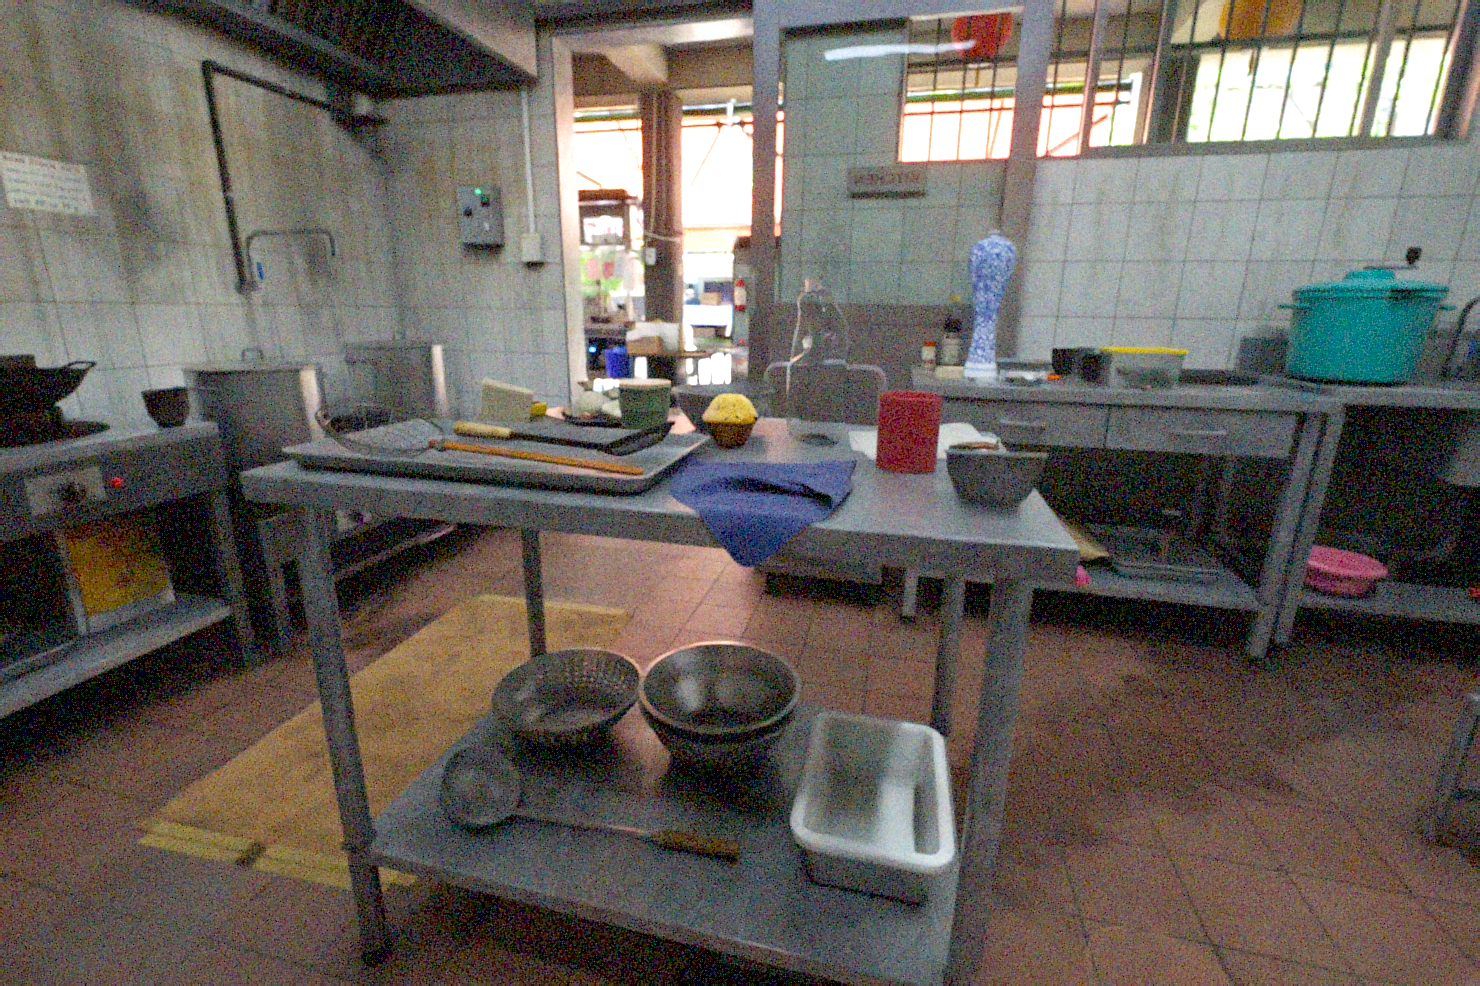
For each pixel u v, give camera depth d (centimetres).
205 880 115.4
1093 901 113.8
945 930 84.3
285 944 104.1
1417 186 211.6
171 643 195.7
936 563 61.2
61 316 188.1
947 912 86.8
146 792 135.9
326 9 239.9
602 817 102.3
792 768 114.0
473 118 282.1
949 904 88.0
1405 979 101.1
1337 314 187.3
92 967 100.0
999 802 68.9
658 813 103.3
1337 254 220.9
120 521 165.2
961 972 74.9
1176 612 226.1
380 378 248.6
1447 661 196.1
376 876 98.7
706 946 84.1
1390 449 206.0
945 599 117.7
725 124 641.5
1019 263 240.3
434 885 115.1
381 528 254.6
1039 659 193.8
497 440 100.5
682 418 123.9
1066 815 133.4
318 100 260.8
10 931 105.5
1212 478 246.6
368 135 288.7
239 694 170.6
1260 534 247.2
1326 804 137.4
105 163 195.7
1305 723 164.9
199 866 118.2
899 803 105.7
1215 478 246.3
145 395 156.8
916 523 63.7
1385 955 104.9
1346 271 221.4
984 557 60.0
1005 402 189.6
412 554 268.9
